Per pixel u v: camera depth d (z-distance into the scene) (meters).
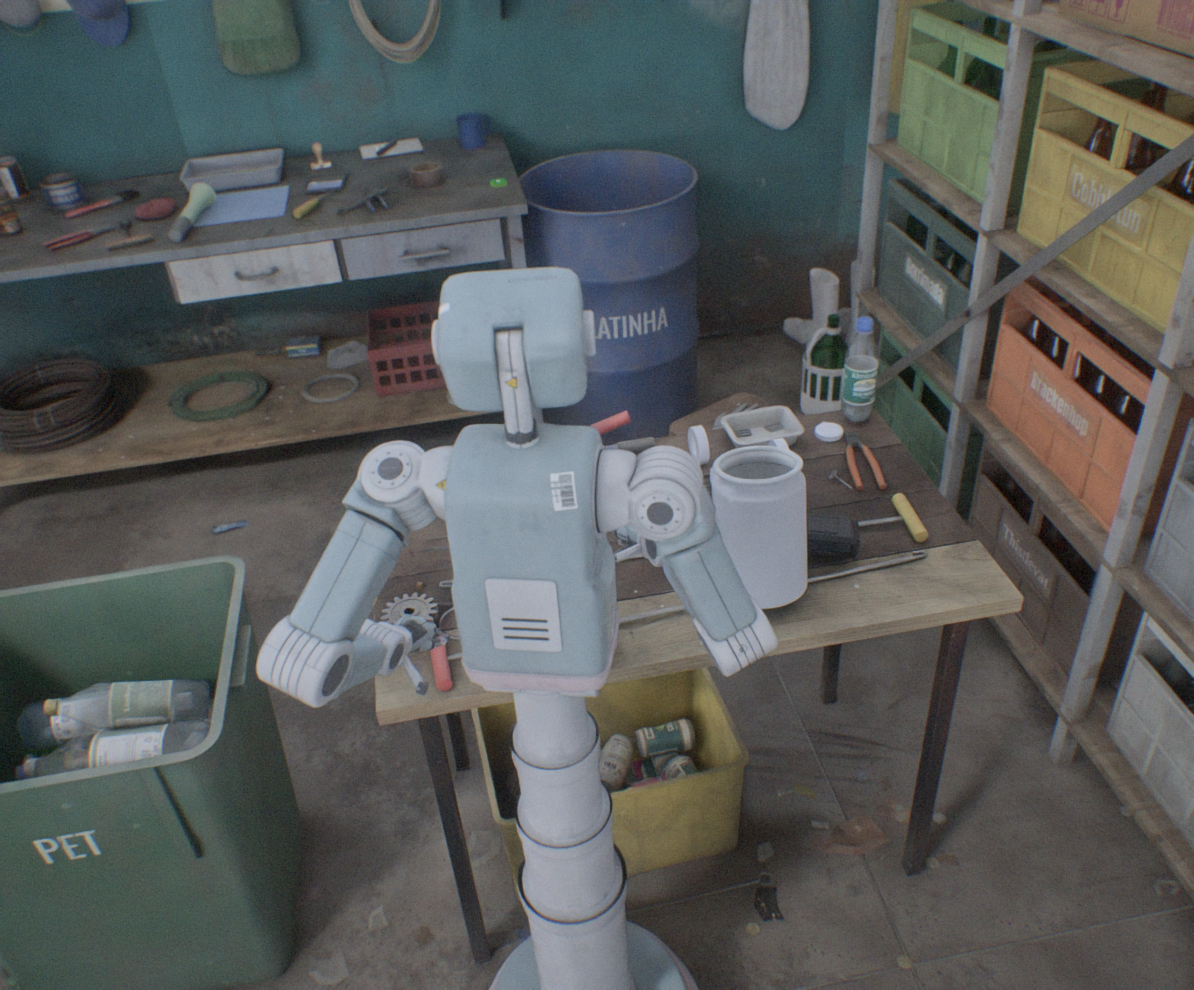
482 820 2.256
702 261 3.826
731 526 1.548
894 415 2.975
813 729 2.394
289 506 3.272
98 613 1.968
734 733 2.042
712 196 3.691
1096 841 2.106
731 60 3.438
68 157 3.260
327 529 3.159
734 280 3.891
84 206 3.115
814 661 2.568
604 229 2.967
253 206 3.005
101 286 3.503
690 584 1.166
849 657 2.571
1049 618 2.305
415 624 1.445
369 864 2.186
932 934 1.971
